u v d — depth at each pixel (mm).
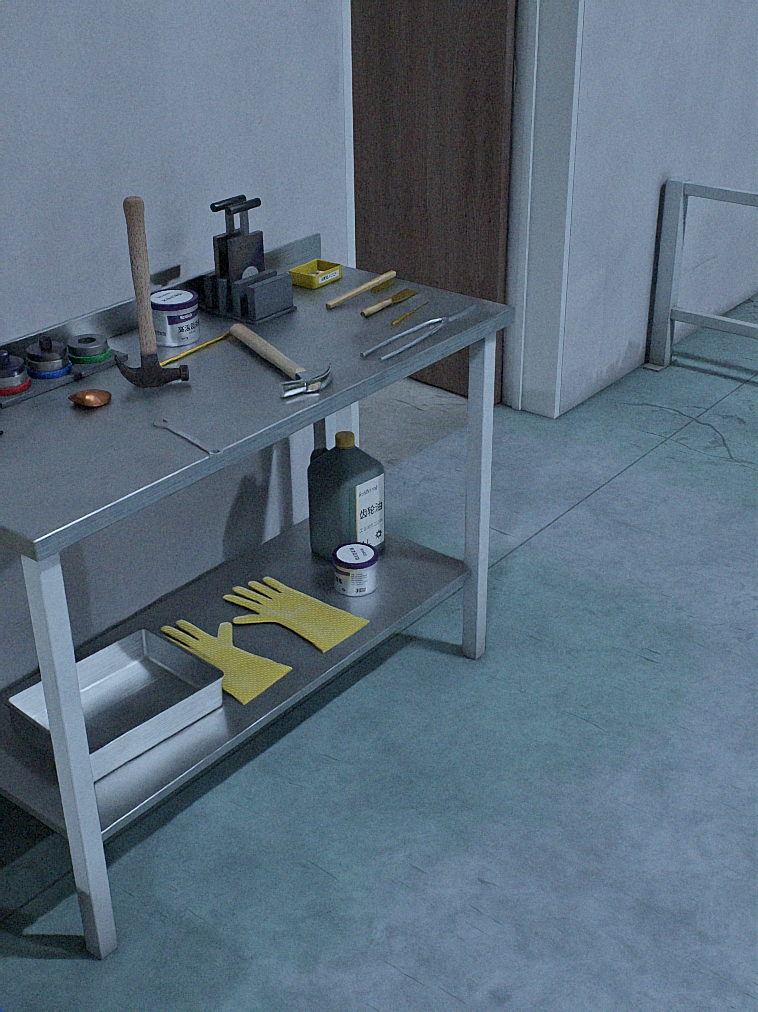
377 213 4261
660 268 4356
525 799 2535
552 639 3027
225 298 2522
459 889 2324
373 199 4251
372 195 4247
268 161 2754
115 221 2471
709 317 4325
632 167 4055
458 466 3839
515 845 2422
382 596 2755
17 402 2168
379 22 3964
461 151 3926
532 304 4017
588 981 2137
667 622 3086
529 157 3807
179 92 2503
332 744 2692
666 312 4406
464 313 2537
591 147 3817
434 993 2119
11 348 2264
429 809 2512
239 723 2373
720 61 4327
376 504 2842
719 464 3833
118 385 2235
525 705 2803
